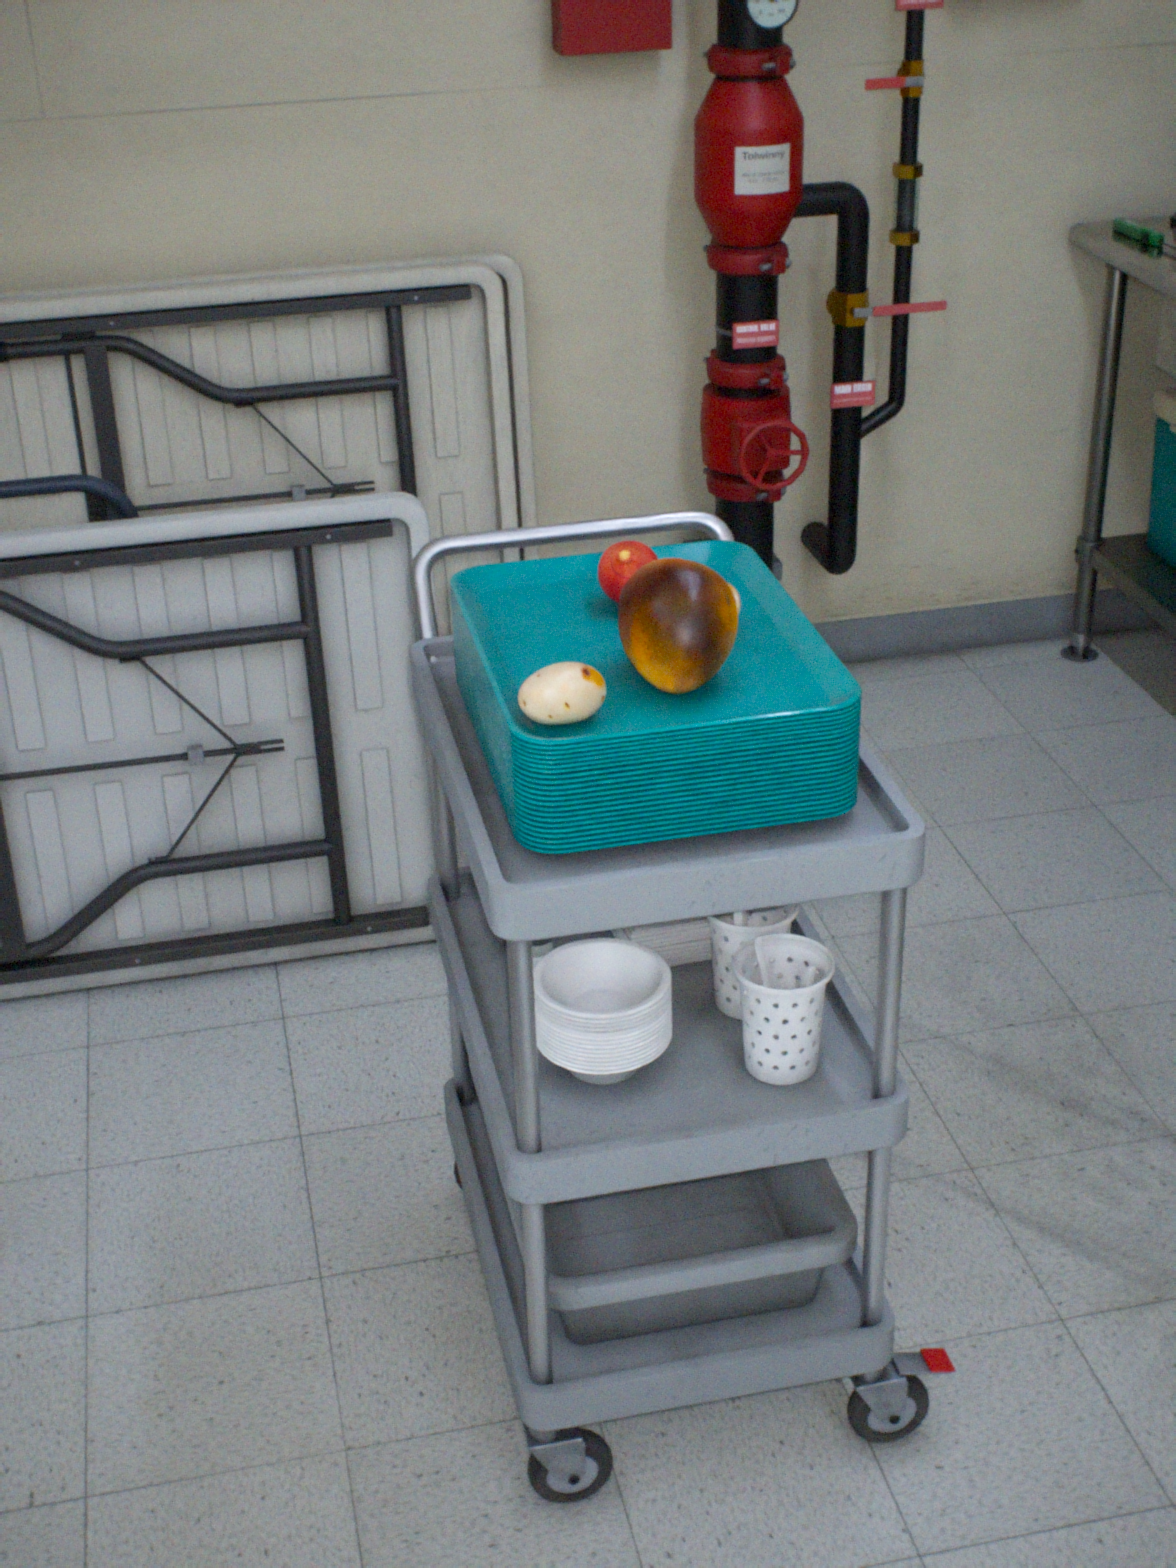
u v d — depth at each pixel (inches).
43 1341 100.72
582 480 155.31
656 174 145.42
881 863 76.87
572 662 76.86
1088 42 147.58
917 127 140.47
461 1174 101.24
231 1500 91.45
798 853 75.89
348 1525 90.00
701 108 137.44
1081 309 157.43
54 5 131.86
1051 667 165.90
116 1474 92.99
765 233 139.30
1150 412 162.95
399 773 128.17
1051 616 169.91
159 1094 118.38
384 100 139.04
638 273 148.57
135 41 133.91
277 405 141.27
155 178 138.26
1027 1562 87.14
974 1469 91.77
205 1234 107.42
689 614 76.98
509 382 146.76
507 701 77.92
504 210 144.32
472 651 83.89
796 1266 88.28
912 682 164.18
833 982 90.72
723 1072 86.65
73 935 125.95
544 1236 83.12
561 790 75.76
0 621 119.39
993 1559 87.33
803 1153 82.92
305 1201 109.55
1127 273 145.36
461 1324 100.91
